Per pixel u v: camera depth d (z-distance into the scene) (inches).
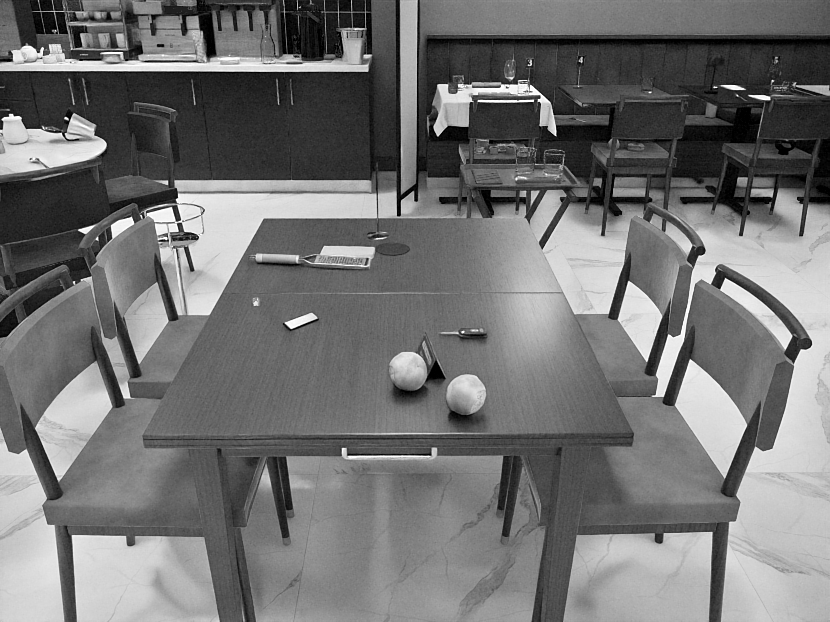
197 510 58.16
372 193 207.32
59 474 91.23
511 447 53.01
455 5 209.83
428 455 50.37
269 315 65.42
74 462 63.39
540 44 213.08
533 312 66.13
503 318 64.97
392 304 67.65
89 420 102.21
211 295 141.76
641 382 76.72
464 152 172.79
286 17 210.55
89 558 78.19
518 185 103.79
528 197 170.53
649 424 68.94
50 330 62.12
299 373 55.99
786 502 86.74
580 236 173.98
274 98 194.75
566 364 57.37
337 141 199.84
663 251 78.57
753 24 212.82
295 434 48.65
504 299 68.74
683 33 213.70
